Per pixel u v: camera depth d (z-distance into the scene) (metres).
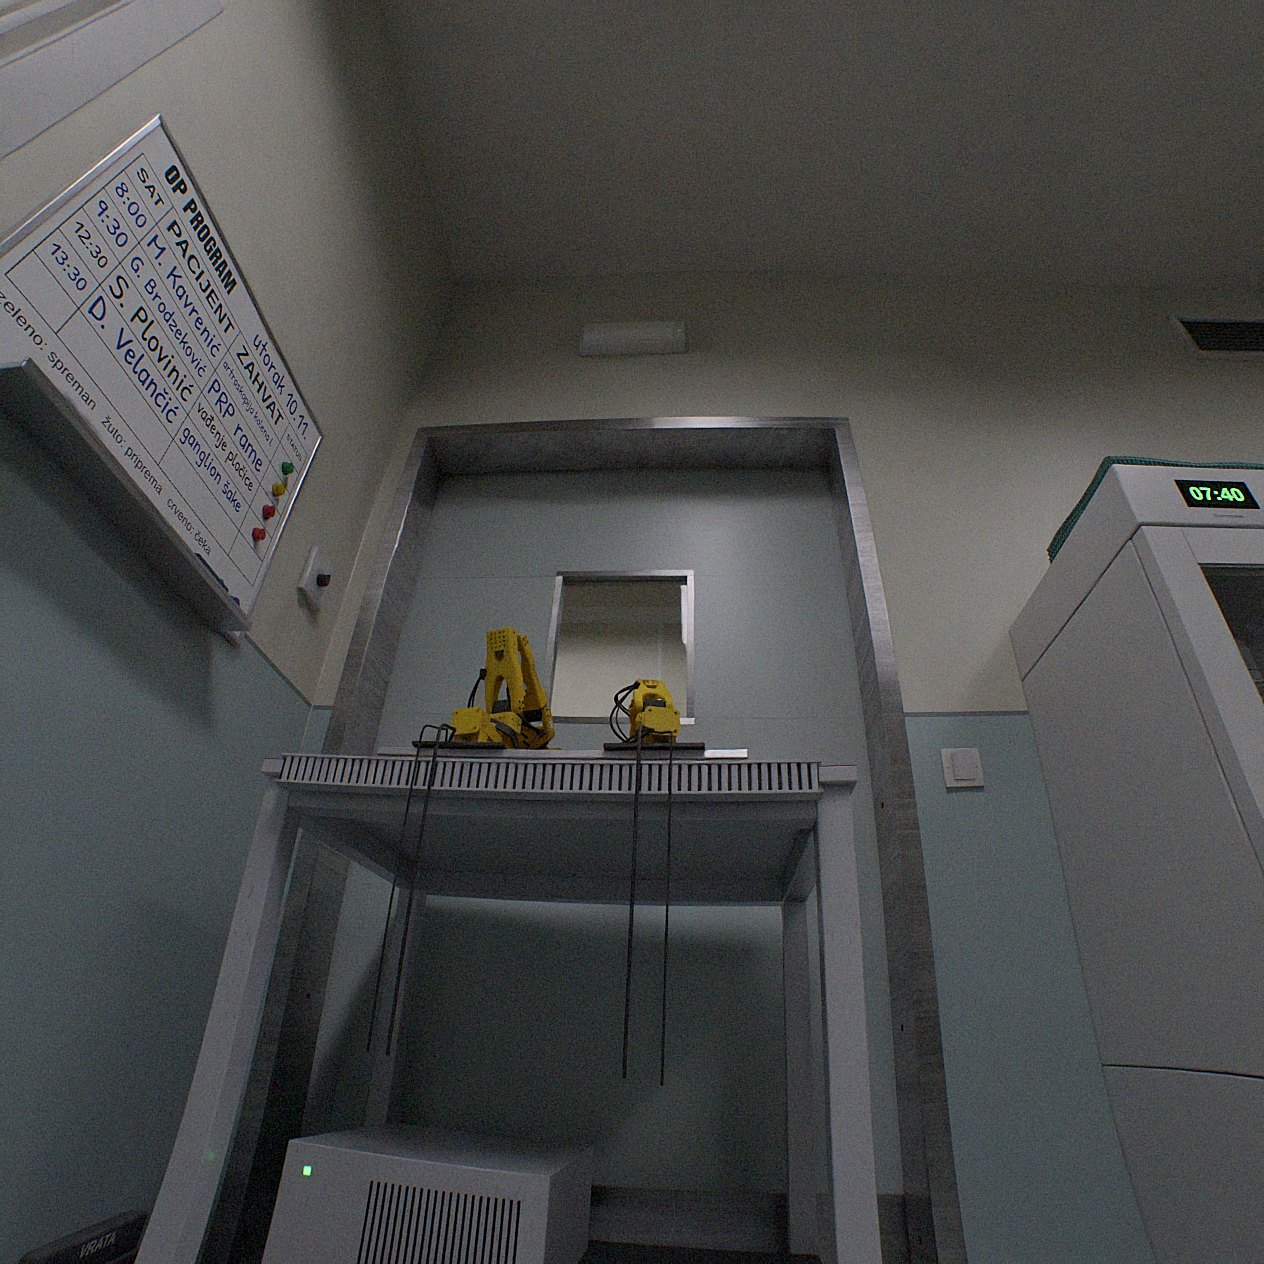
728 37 1.794
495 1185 0.782
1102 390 2.016
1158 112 1.858
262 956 0.874
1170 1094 0.910
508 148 2.102
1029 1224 0.973
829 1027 0.743
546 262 2.468
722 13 1.742
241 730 1.314
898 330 2.215
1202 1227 0.856
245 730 1.328
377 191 1.819
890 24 1.734
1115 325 2.203
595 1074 1.293
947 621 1.602
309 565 1.558
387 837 1.240
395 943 1.356
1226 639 0.915
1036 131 1.930
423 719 1.752
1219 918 0.836
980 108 1.894
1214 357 2.072
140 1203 0.965
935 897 1.273
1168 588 0.970
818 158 2.081
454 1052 1.328
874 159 2.064
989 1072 1.095
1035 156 1.993
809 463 2.082
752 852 1.189
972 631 1.582
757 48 1.813
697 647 1.809
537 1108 1.263
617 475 2.154
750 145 2.063
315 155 1.476
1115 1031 1.046
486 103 1.976
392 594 1.820
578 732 1.705
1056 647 1.333
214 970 1.175
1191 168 1.975
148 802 1.040
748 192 2.202
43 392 0.750
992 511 1.771
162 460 1.058
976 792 1.377
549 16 1.765
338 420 1.703
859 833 1.520
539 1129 1.241
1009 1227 0.973
